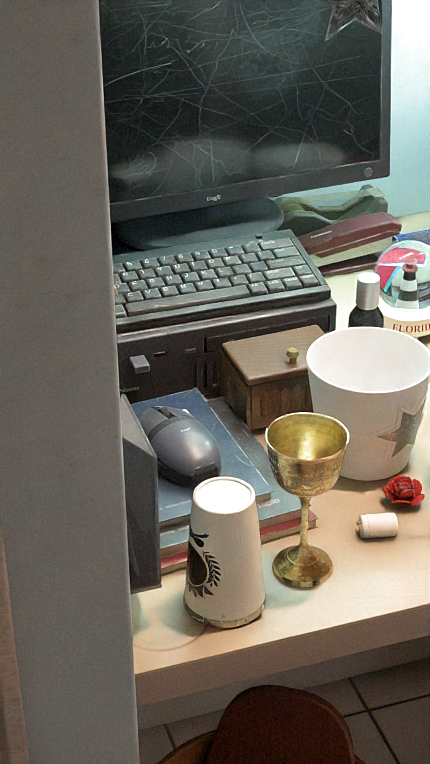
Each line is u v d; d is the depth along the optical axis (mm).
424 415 1439
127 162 1502
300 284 1459
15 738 958
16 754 966
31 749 993
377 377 1390
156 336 1410
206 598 1161
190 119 1506
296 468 1141
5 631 906
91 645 960
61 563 914
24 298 804
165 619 1182
